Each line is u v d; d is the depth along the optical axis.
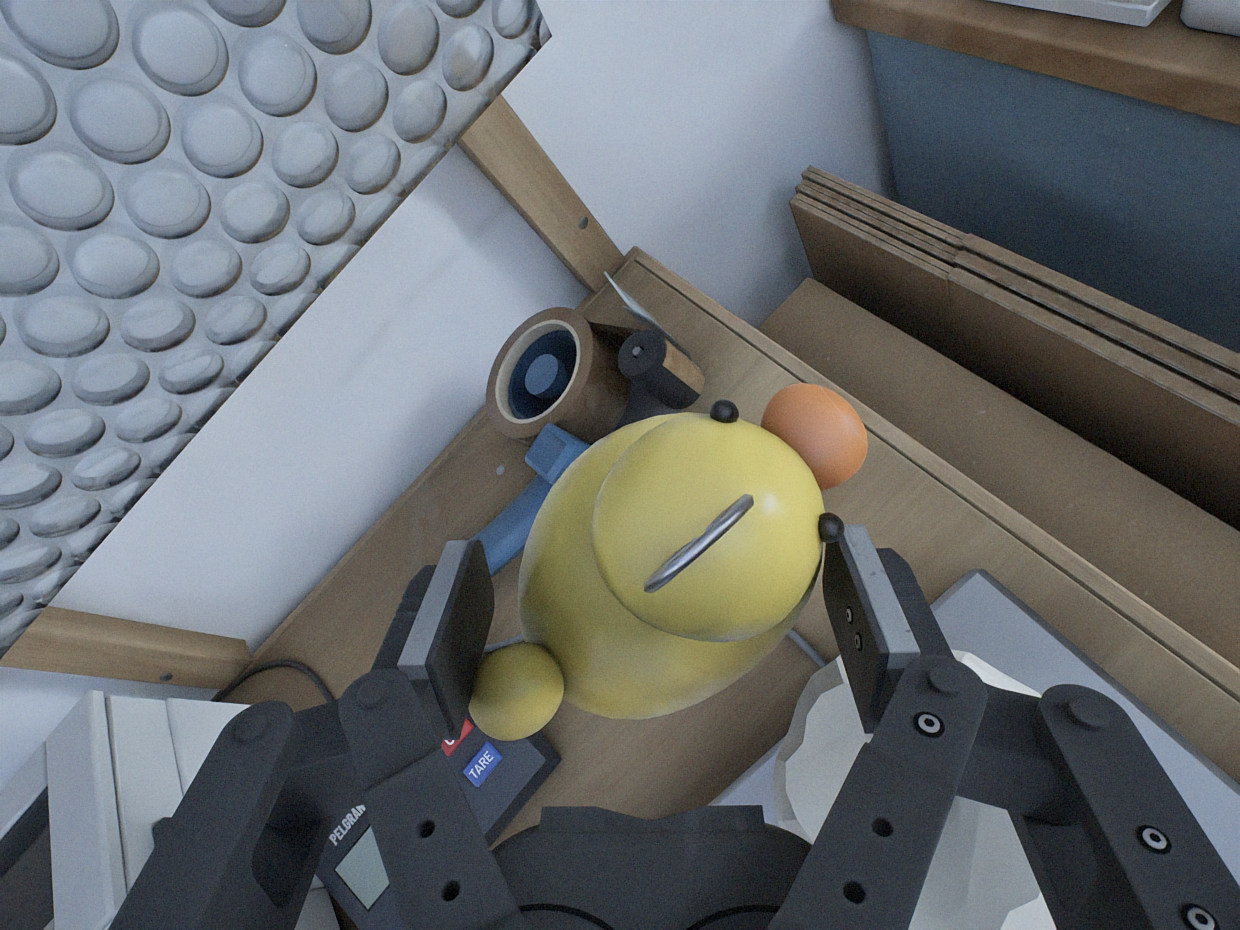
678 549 0.098
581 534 0.136
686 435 0.105
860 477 0.390
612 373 0.461
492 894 0.077
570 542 0.137
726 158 0.587
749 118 0.575
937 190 0.651
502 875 0.079
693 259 0.639
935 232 0.507
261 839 0.110
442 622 0.124
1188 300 0.513
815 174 0.586
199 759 0.459
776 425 0.113
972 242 0.485
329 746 0.108
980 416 0.489
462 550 0.142
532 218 0.482
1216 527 0.397
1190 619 0.387
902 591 0.126
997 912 0.138
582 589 0.134
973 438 0.486
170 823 0.093
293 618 0.588
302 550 0.585
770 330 0.608
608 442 0.145
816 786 0.165
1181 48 0.374
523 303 0.559
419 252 0.481
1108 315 0.425
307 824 0.112
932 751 0.093
